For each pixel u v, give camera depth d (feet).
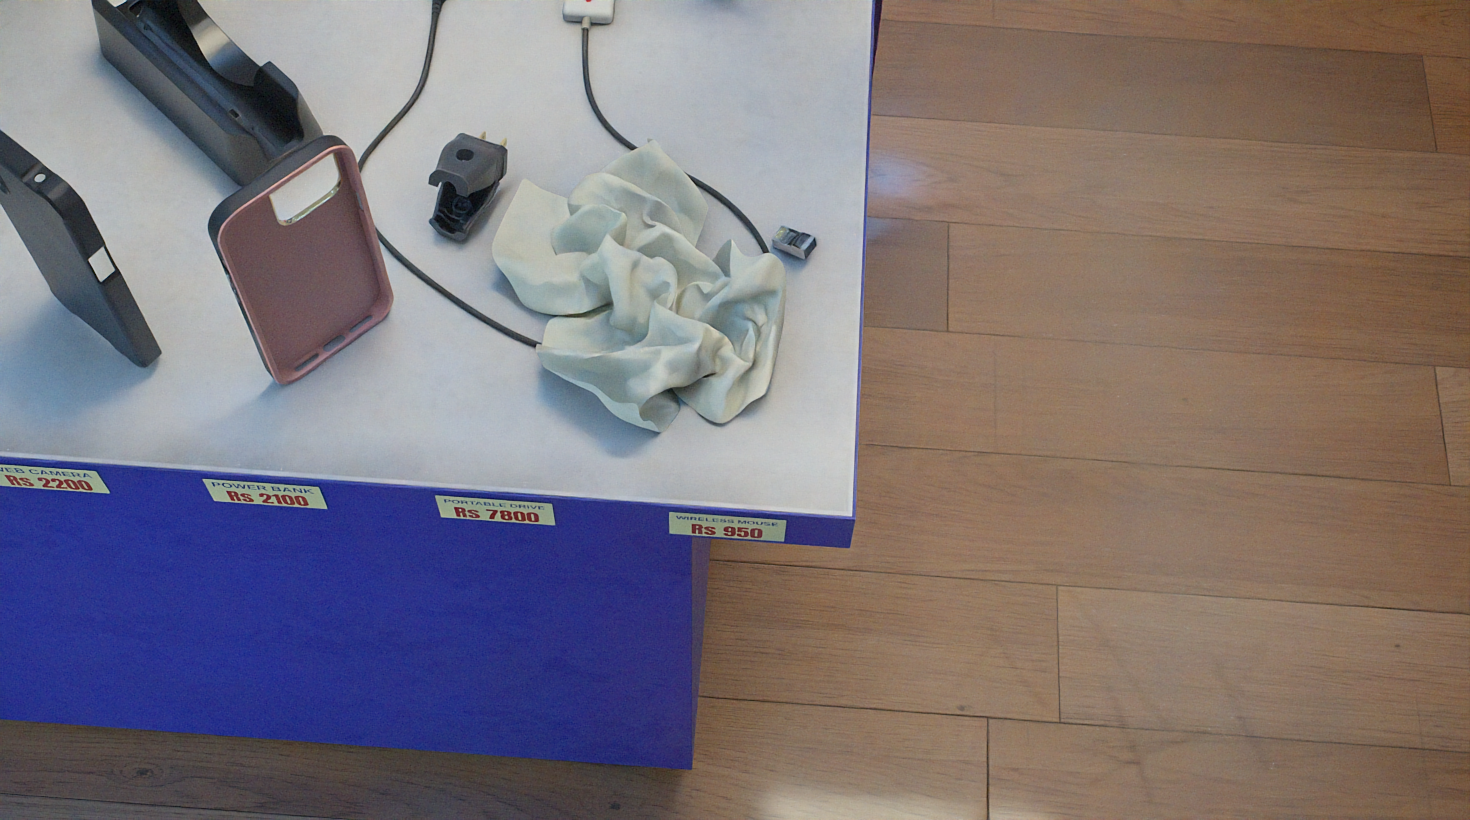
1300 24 6.888
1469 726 5.530
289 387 3.042
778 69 3.396
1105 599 5.713
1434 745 5.498
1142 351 6.163
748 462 2.989
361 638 4.440
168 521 3.885
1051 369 6.121
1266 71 6.772
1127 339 6.187
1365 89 6.739
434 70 3.379
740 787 5.393
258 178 2.643
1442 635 5.675
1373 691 5.579
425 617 4.283
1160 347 6.173
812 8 3.471
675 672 4.498
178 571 4.135
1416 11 6.930
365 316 3.103
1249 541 5.821
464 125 3.318
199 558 4.057
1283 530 5.842
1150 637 5.653
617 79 3.377
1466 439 6.019
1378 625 5.687
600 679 4.582
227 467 2.967
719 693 5.536
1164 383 6.103
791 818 5.350
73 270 2.840
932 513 5.848
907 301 6.243
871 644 5.623
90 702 5.048
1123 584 5.739
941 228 6.395
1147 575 5.756
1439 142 6.624
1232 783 5.428
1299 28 6.878
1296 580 5.757
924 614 5.676
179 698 4.960
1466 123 6.669
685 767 5.195
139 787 5.359
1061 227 6.408
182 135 3.295
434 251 3.181
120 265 3.155
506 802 5.358
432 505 3.007
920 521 5.834
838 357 3.091
